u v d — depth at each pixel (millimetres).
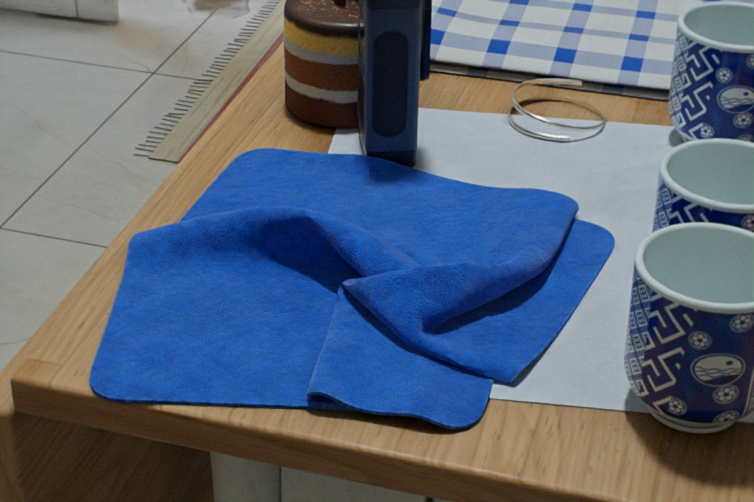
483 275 787
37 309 2116
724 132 941
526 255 818
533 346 774
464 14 1127
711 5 968
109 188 2417
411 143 932
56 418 759
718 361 681
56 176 2448
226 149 967
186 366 760
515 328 786
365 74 908
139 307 805
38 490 817
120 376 752
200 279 829
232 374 755
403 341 767
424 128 995
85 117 2633
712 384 688
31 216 2337
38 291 2156
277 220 828
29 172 2459
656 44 1085
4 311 2111
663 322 683
